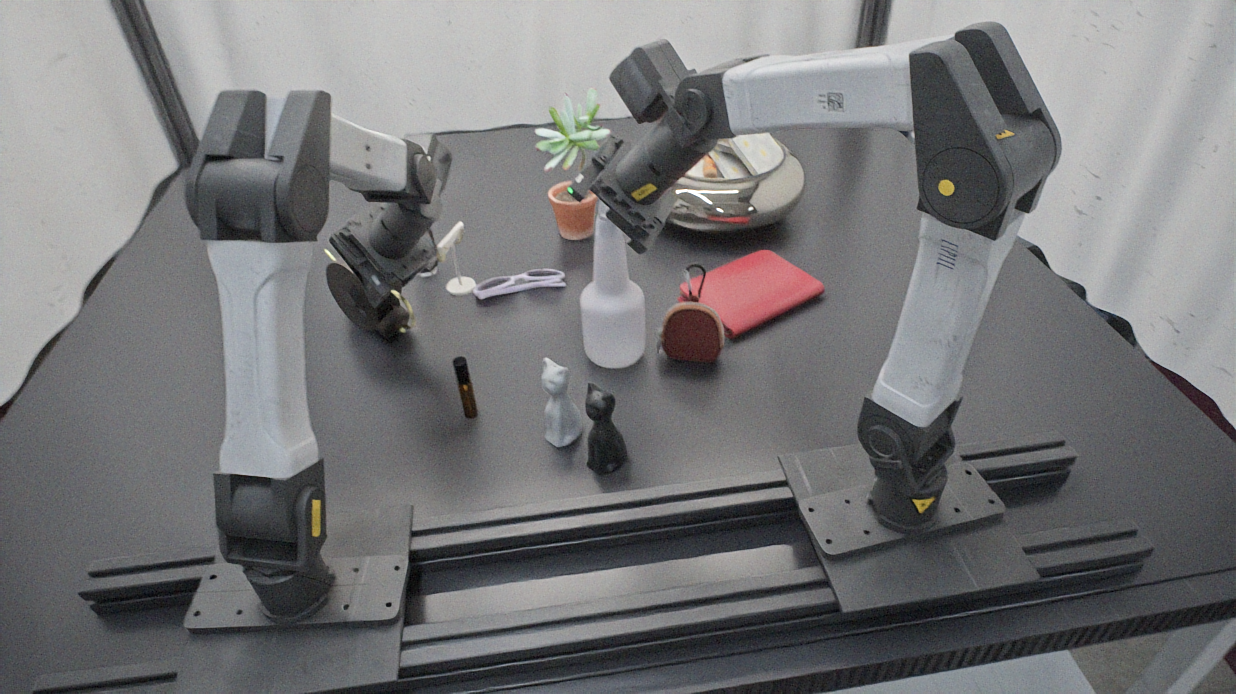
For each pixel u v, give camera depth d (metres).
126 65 1.445
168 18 1.456
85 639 0.726
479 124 1.680
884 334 1.057
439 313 1.137
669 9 1.599
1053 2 1.119
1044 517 0.800
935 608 0.721
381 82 1.588
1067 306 1.093
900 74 0.512
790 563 0.768
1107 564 0.732
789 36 1.652
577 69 1.651
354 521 0.773
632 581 0.759
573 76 1.662
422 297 1.173
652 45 0.711
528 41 1.587
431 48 1.579
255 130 0.619
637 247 0.810
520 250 1.272
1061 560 0.711
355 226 0.950
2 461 0.922
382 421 0.956
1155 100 0.953
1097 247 1.091
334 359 1.059
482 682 0.681
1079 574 0.726
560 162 1.539
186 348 1.092
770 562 0.770
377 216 0.967
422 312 1.141
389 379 1.020
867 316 1.092
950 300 0.574
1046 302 1.102
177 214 1.427
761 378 0.994
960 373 0.638
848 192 1.393
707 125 0.667
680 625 0.676
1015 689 1.167
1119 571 0.734
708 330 0.985
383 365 1.044
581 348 1.058
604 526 0.770
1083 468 0.851
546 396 0.982
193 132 1.577
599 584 0.757
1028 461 0.810
